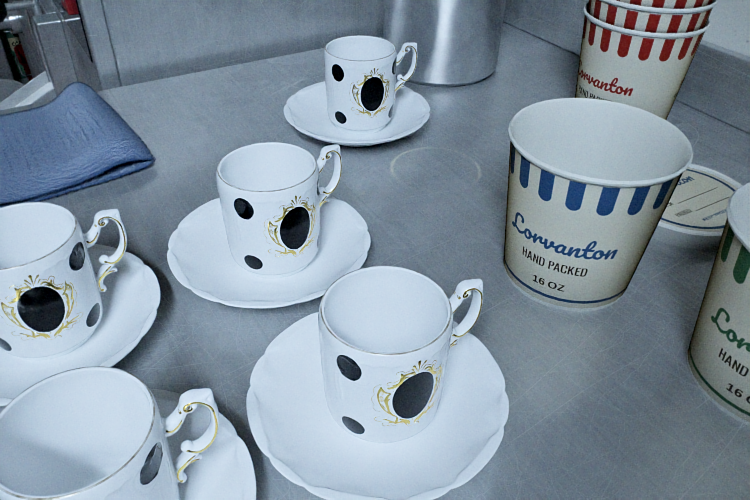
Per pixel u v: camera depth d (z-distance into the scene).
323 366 0.301
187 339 0.375
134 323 0.367
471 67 0.649
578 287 0.385
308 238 0.399
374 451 0.311
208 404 0.253
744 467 0.313
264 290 0.400
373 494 0.281
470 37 0.629
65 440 0.275
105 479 0.221
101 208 0.480
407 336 0.338
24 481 0.258
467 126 0.594
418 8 0.615
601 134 0.416
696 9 0.497
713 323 0.329
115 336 0.365
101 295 0.394
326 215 0.453
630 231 0.357
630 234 0.359
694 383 0.355
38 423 0.261
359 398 0.288
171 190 0.500
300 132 0.579
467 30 0.623
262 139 0.568
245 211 0.373
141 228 0.460
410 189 0.507
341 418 0.306
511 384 0.352
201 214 0.442
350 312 0.324
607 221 0.349
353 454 0.309
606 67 0.542
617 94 0.549
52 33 0.807
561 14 0.737
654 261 0.440
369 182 0.514
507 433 0.327
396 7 0.632
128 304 0.383
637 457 0.317
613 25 0.521
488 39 0.642
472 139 0.574
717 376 0.334
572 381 0.354
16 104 0.920
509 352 0.371
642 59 0.523
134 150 0.516
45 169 0.502
